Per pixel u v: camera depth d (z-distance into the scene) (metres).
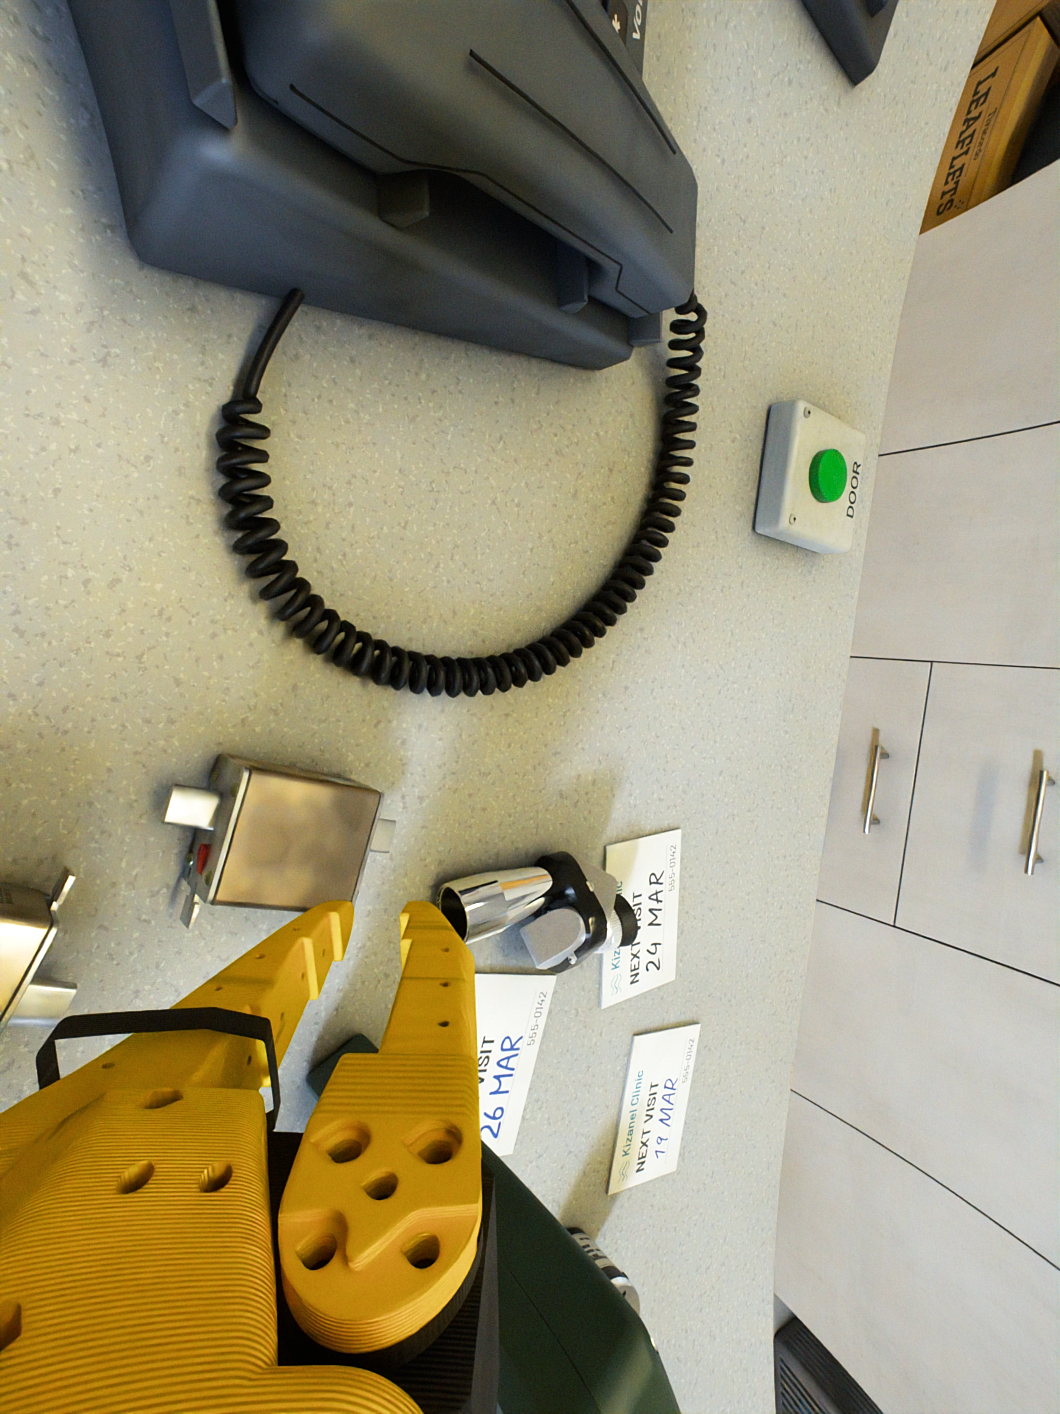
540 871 0.329
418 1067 0.094
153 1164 0.080
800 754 0.467
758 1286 0.501
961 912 1.329
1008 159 1.548
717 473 0.393
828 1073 1.505
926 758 1.389
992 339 1.354
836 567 0.468
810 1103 1.532
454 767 0.316
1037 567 1.270
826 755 0.485
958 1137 1.327
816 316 0.427
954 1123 1.331
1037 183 1.348
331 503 0.272
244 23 0.168
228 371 0.246
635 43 0.296
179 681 0.248
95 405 0.226
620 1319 0.181
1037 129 1.784
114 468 0.230
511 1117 0.355
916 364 1.449
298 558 0.267
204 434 0.244
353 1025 0.301
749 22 0.366
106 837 0.240
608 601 0.352
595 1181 0.398
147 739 0.244
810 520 0.412
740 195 0.379
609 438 0.346
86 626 0.231
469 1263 0.074
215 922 0.264
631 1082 0.404
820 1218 1.511
